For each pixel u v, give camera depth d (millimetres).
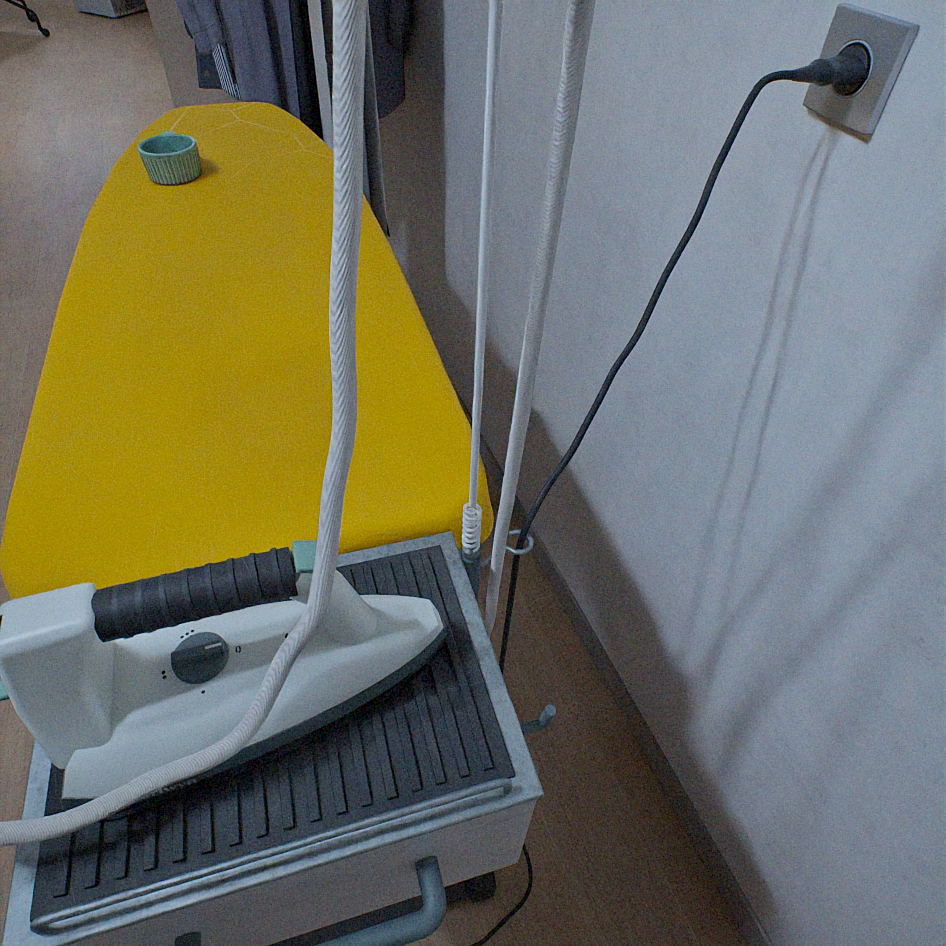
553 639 1498
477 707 465
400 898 523
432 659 481
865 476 666
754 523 846
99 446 637
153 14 2033
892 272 586
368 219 978
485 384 1729
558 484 1427
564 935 1111
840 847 841
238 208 999
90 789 387
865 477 667
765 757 948
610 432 1150
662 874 1177
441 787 427
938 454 587
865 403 646
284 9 1438
